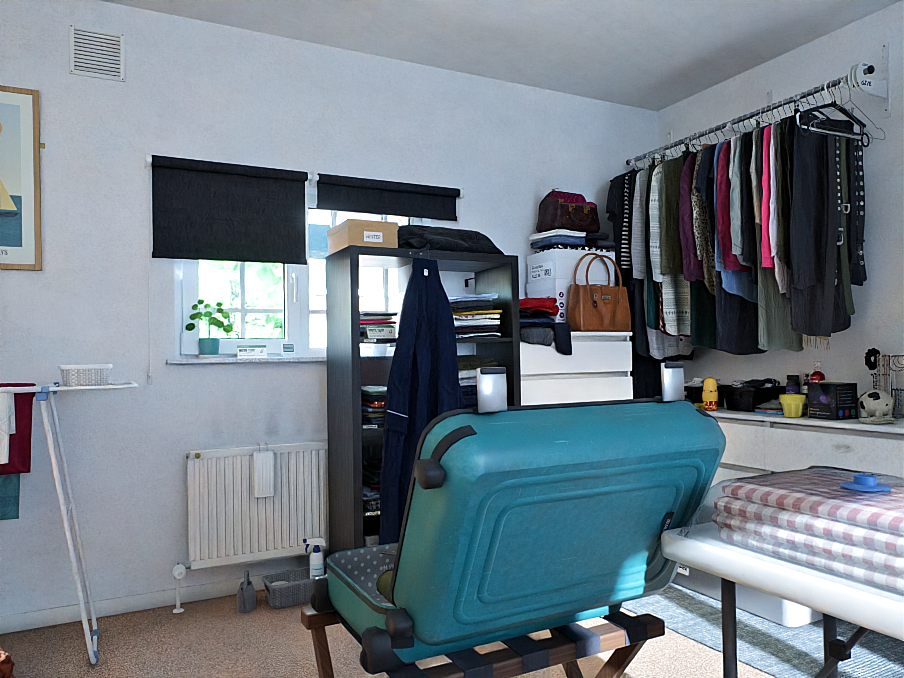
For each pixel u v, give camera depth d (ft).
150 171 9.244
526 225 12.034
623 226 12.019
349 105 10.573
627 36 10.298
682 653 7.451
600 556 3.502
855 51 9.955
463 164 11.478
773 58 11.164
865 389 9.863
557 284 11.126
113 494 8.946
